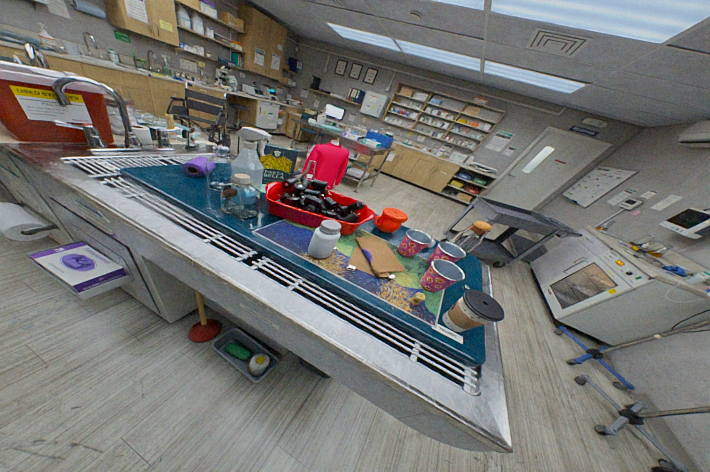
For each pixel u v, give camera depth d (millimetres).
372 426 932
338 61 4698
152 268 714
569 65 2290
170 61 3395
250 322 517
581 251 2122
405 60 4020
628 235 2339
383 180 4562
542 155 4147
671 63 1729
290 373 1018
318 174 2852
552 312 2019
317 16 3215
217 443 767
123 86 2764
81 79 643
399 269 592
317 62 4891
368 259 584
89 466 656
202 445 754
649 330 1581
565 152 3976
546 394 1299
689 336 1433
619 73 2120
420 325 456
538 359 1517
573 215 3419
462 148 4560
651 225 2193
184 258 478
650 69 1895
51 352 850
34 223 877
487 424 351
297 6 3092
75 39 2607
